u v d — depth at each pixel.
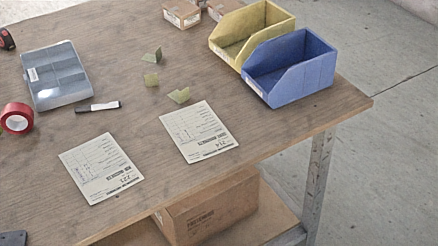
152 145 1.342
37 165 1.302
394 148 2.485
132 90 1.518
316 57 1.398
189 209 1.657
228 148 1.322
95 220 1.167
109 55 1.659
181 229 1.696
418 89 2.814
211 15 1.802
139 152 1.325
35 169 1.292
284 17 1.606
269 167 2.420
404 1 3.425
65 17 1.848
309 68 1.404
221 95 1.487
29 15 3.559
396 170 2.379
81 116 1.438
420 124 2.605
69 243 1.123
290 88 1.415
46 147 1.350
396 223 2.159
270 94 1.387
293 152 2.488
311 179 1.681
